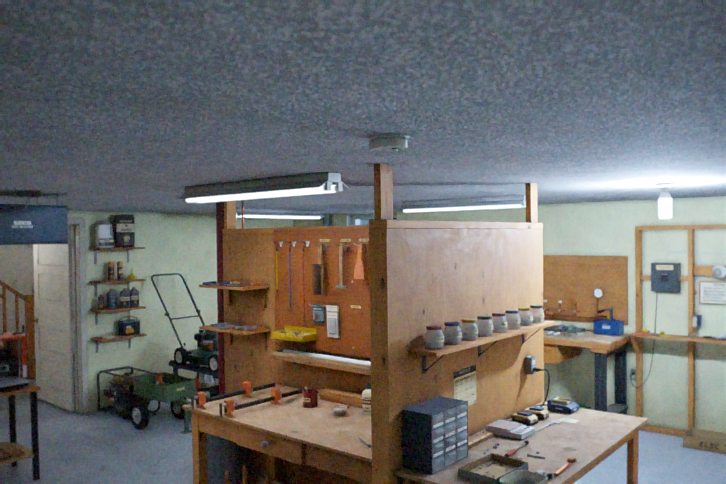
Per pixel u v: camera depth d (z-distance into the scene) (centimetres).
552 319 651.9
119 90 136.3
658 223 585.8
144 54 110.1
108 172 300.1
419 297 295.5
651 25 97.4
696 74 127.5
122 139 202.8
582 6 89.3
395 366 281.3
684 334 571.6
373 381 282.8
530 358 373.4
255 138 205.6
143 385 618.8
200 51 109.1
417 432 278.6
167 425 625.7
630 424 340.5
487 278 343.1
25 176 311.2
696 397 565.0
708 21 95.3
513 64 120.1
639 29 99.4
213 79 128.6
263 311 451.4
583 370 633.1
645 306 593.9
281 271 435.3
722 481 458.4
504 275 357.6
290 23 95.6
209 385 684.0
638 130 197.1
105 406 684.2
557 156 261.5
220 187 369.5
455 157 261.8
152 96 142.7
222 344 483.7
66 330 676.2
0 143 205.4
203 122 175.9
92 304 674.9
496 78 130.8
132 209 662.0
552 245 653.6
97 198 482.4
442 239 310.4
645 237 593.5
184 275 762.7
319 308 409.0
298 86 135.9
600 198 567.2
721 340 531.1
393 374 280.2
